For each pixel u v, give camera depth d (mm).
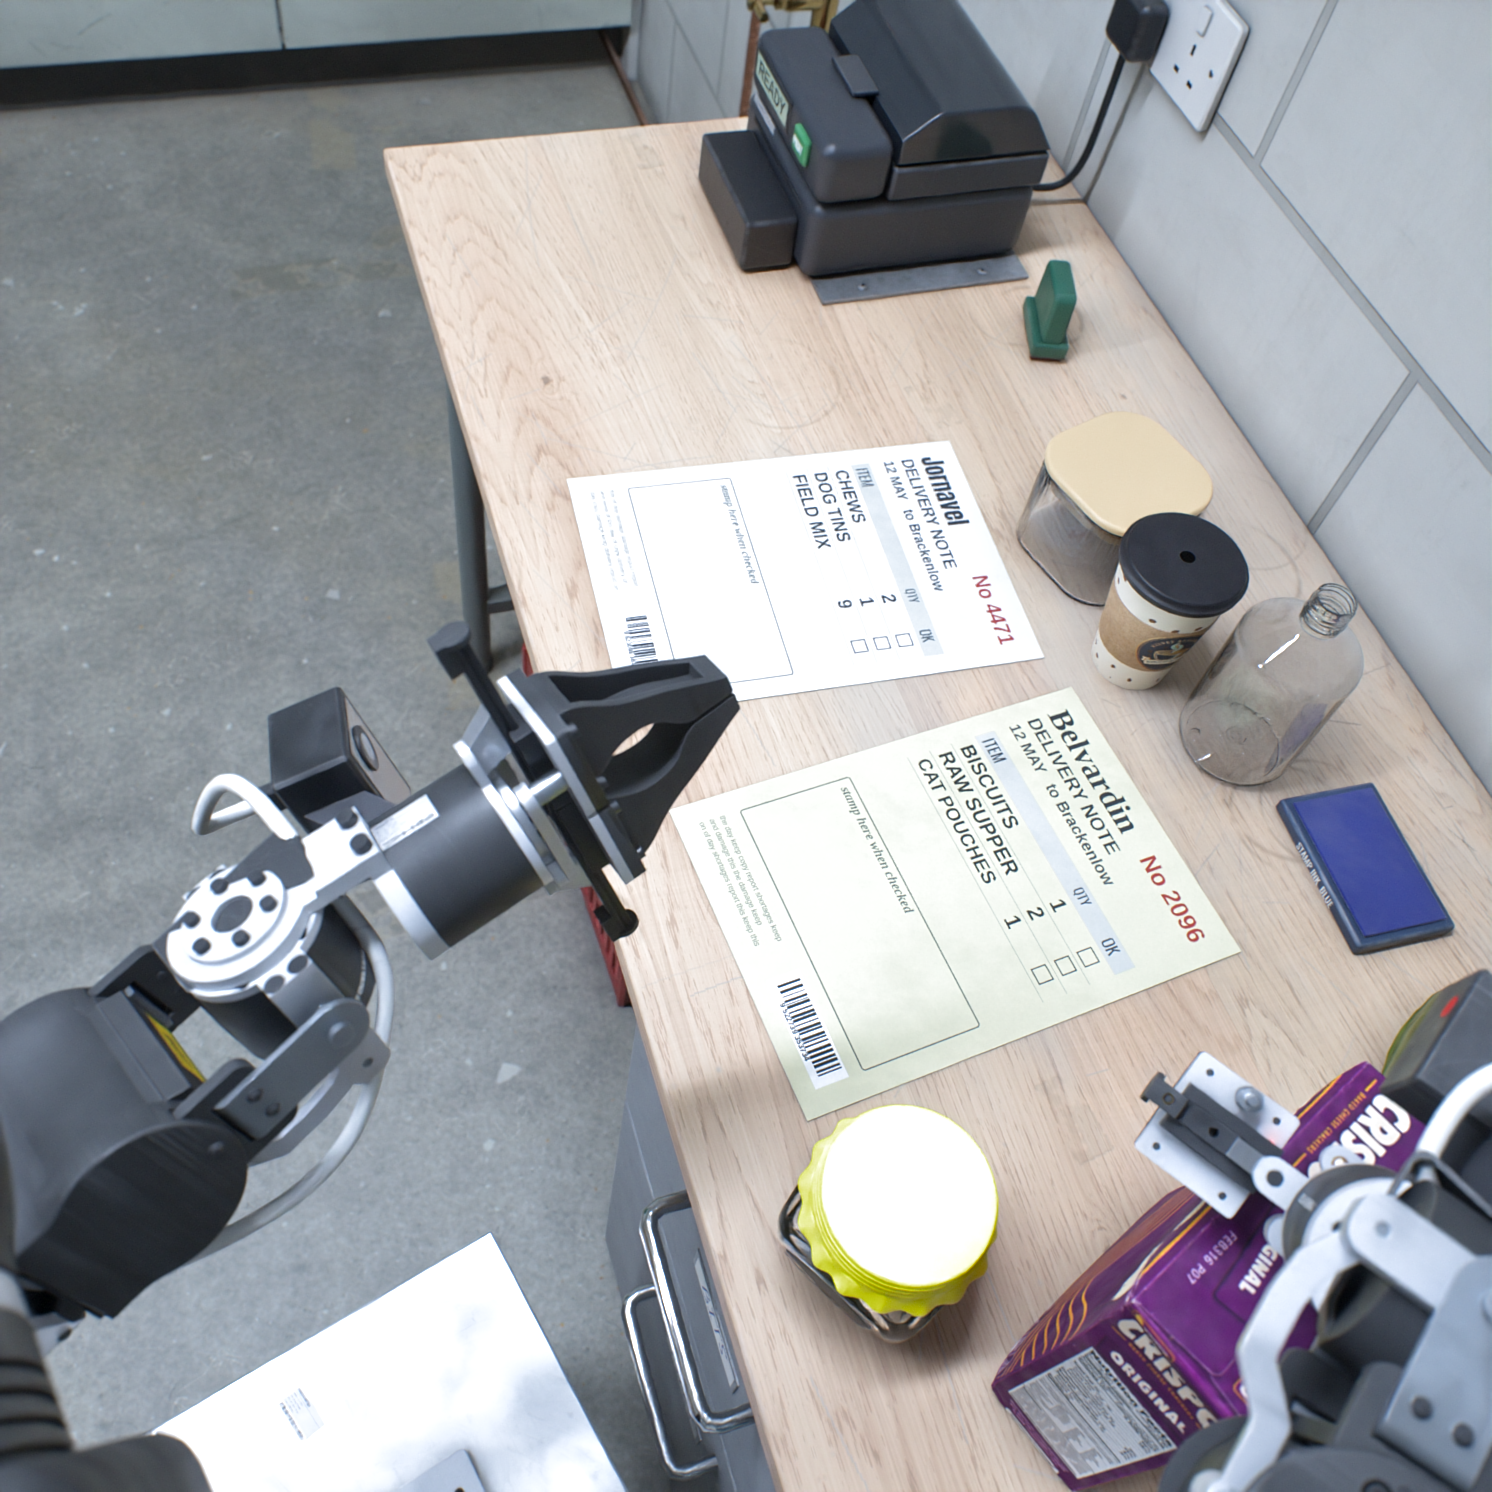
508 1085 1525
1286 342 1075
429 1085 1515
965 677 971
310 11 2284
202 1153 474
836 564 1013
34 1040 495
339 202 2300
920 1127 681
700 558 1001
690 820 882
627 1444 1345
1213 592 890
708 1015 813
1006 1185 777
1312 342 1048
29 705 1717
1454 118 888
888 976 838
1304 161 1020
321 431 2019
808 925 851
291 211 2274
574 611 964
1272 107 1040
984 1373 722
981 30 1408
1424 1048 456
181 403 2018
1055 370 1158
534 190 1209
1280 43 1020
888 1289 646
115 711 1726
